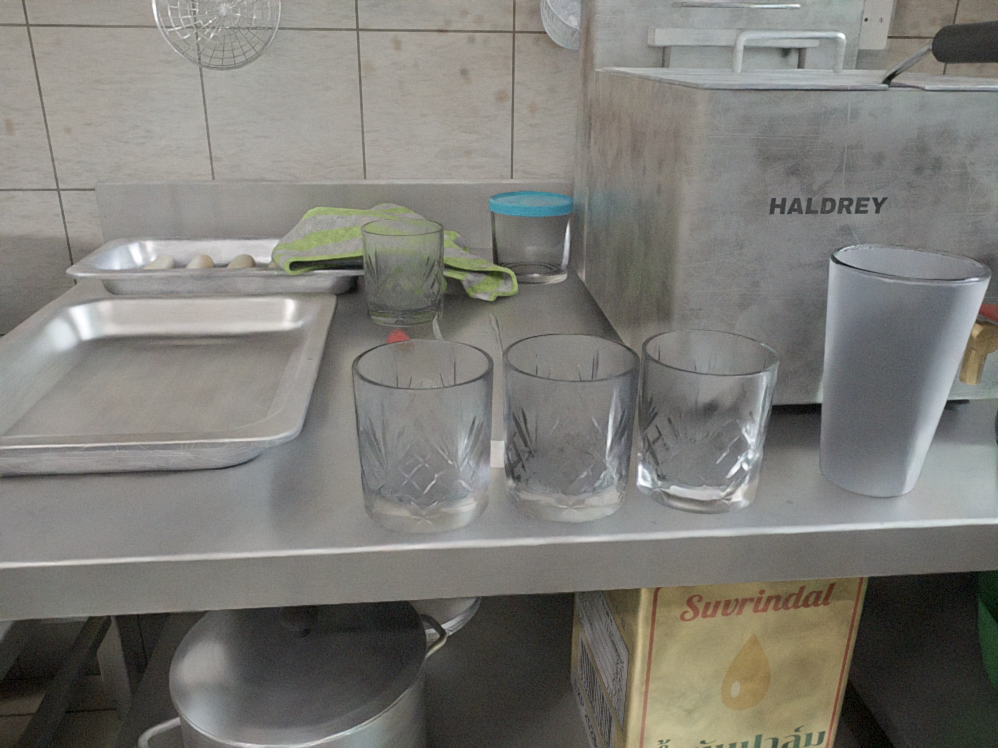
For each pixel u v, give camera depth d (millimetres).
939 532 516
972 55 464
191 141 1091
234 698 783
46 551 472
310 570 482
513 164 1143
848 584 814
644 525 505
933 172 564
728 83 529
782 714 865
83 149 1082
